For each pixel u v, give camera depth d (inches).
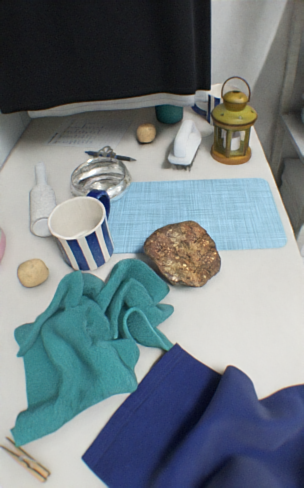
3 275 20.11
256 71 34.51
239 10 29.75
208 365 15.47
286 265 19.60
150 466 11.93
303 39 31.57
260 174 26.22
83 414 13.91
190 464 11.32
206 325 17.10
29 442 12.49
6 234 22.81
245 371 15.10
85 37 20.12
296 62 32.03
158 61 22.08
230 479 10.35
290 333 16.36
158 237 18.91
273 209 23.10
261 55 33.13
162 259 18.03
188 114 34.27
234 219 22.60
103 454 12.45
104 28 19.71
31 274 18.26
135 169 27.58
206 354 15.91
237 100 23.94
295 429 12.34
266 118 38.88
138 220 23.04
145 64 22.09
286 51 32.66
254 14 29.97
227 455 12.15
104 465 12.10
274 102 37.25
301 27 29.31
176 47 20.66
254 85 35.76
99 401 13.72
